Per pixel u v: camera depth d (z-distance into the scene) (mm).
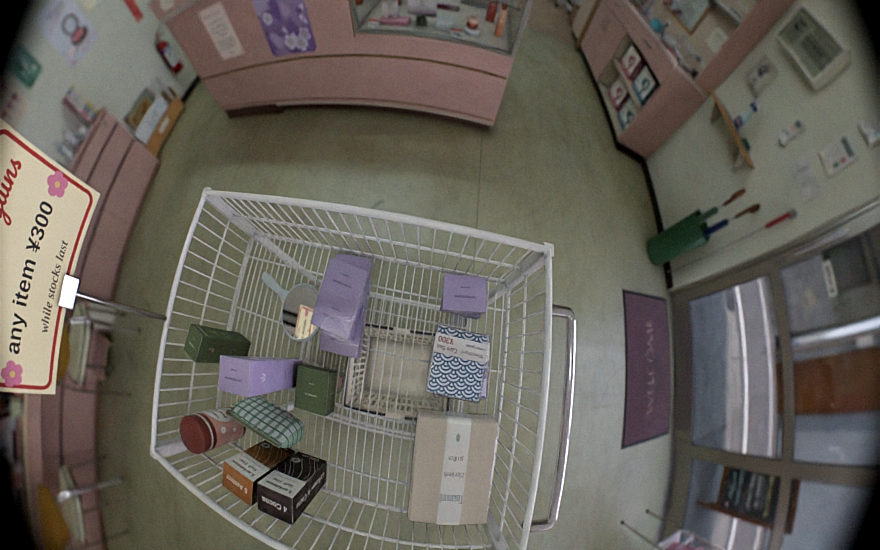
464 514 334
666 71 911
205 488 654
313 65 1029
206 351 285
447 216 1231
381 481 856
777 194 430
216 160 1193
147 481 517
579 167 1465
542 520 259
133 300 816
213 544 553
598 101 1796
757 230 561
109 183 631
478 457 368
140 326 791
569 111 1647
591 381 1070
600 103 1792
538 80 1715
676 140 1195
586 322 1157
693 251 1073
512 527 834
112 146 591
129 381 665
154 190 1063
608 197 1432
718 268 857
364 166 1267
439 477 351
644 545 770
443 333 453
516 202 1305
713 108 758
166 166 1135
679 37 931
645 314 1212
